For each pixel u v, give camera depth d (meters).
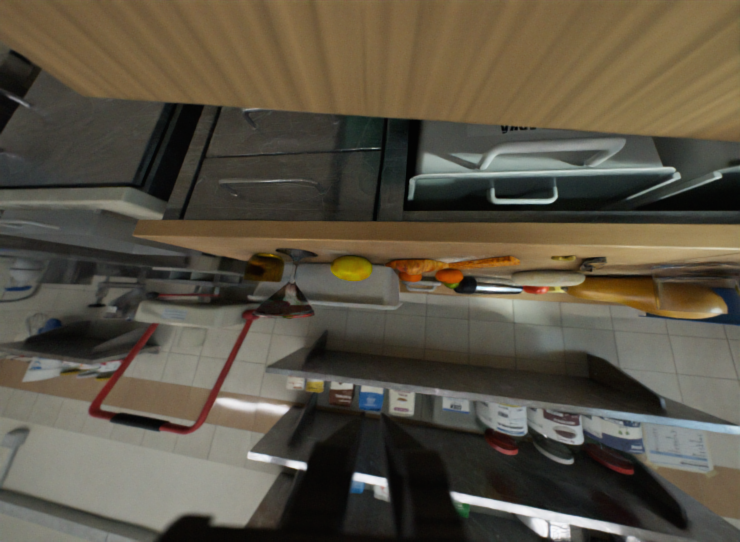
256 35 0.093
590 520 0.489
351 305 0.435
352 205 0.316
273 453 0.626
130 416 0.629
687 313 0.354
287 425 0.757
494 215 0.284
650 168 0.265
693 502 0.549
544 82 0.106
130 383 1.020
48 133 0.465
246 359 0.969
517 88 0.110
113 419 0.622
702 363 0.737
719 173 0.259
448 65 0.101
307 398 0.890
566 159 0.292
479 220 0.285
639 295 0.388
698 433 0.693
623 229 0.231
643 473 0.587
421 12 0.083
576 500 0.534
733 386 0.711
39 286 1.101
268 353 0.962
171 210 0.363
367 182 0.323
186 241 0.346
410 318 0.912
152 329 0.798
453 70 0.103
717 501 0.650
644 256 0.262
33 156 0.452
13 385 1.109
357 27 0.088
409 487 0.080
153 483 0.896
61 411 1.034
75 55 0.107
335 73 0.108
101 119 0.450
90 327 1.132
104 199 0.372
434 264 0.367
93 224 0.411
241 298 1.049
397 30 0.089
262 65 0.106
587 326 0.813
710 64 0.094
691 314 0.353
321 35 0.092
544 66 0.099
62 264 0.926
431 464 0.087
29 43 0.102
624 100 0.113
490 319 0.867
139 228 0.330
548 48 0.092
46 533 0.907
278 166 0.355
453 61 0.099
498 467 0.625
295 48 0.098
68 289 1.219
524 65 0.099
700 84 0.102
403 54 0.097
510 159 0.304
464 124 0.334
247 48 0.099
